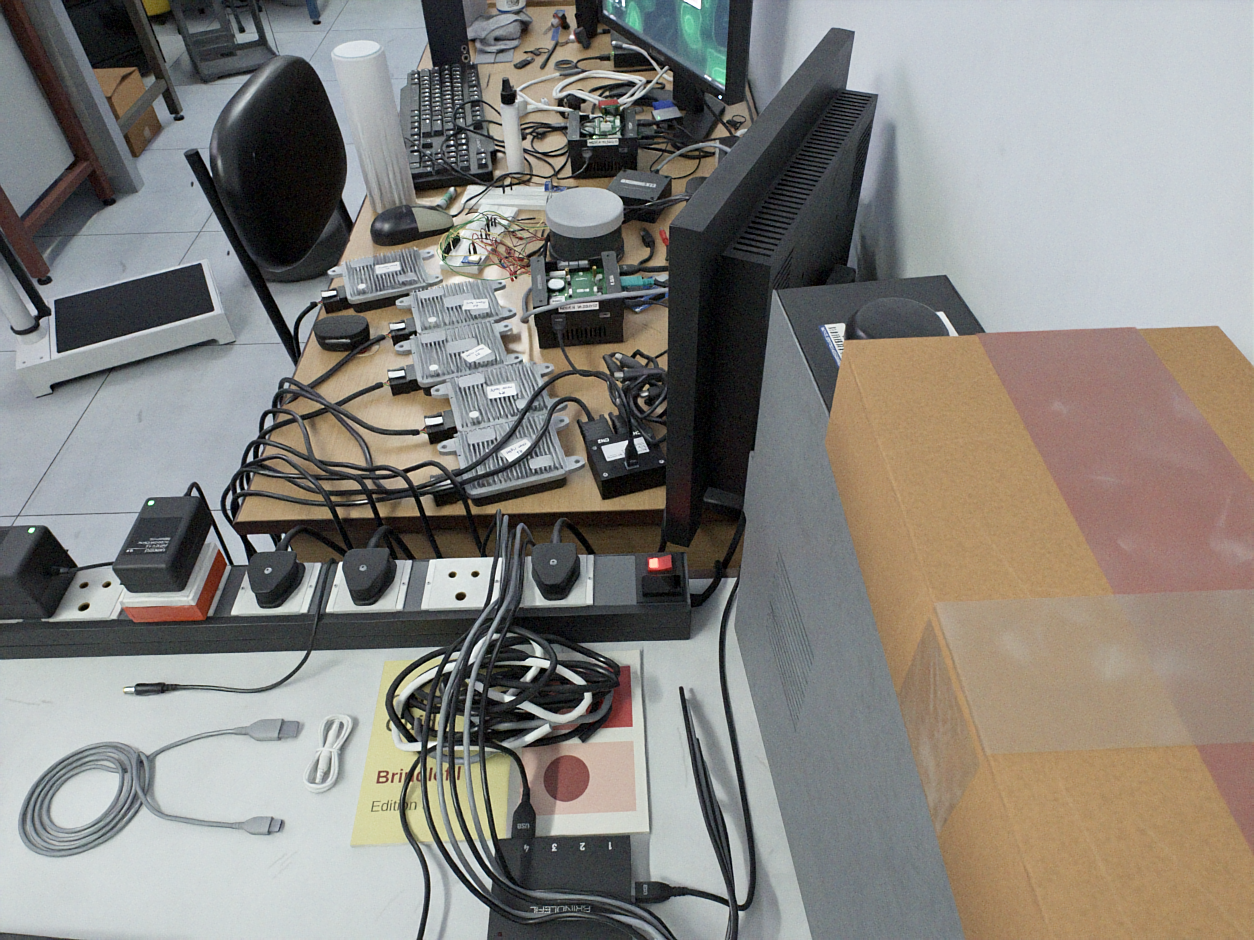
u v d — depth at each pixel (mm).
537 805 614
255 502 863
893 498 293
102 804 627
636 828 601
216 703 683
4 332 2356
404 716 660
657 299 1088
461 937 559
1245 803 213
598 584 705
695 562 940
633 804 613
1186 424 309
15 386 2189
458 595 700
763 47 1482
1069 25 475
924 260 716
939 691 257
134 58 3548
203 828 613
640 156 1378
